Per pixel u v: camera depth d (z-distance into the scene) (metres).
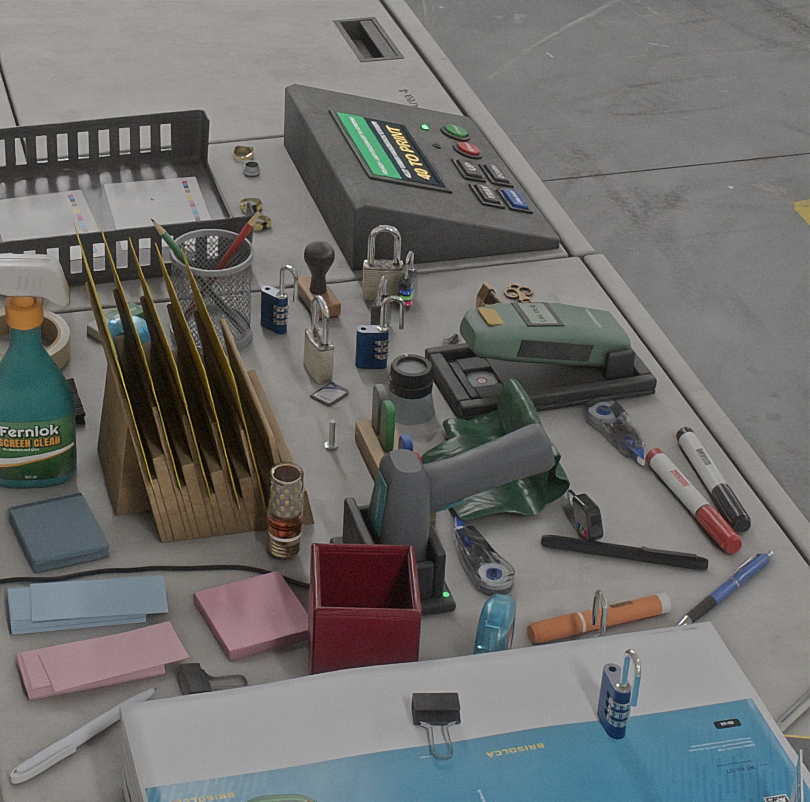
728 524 1.719
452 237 2.124
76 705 1.556
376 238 2.107
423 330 2.019
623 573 1.688
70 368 1.965
